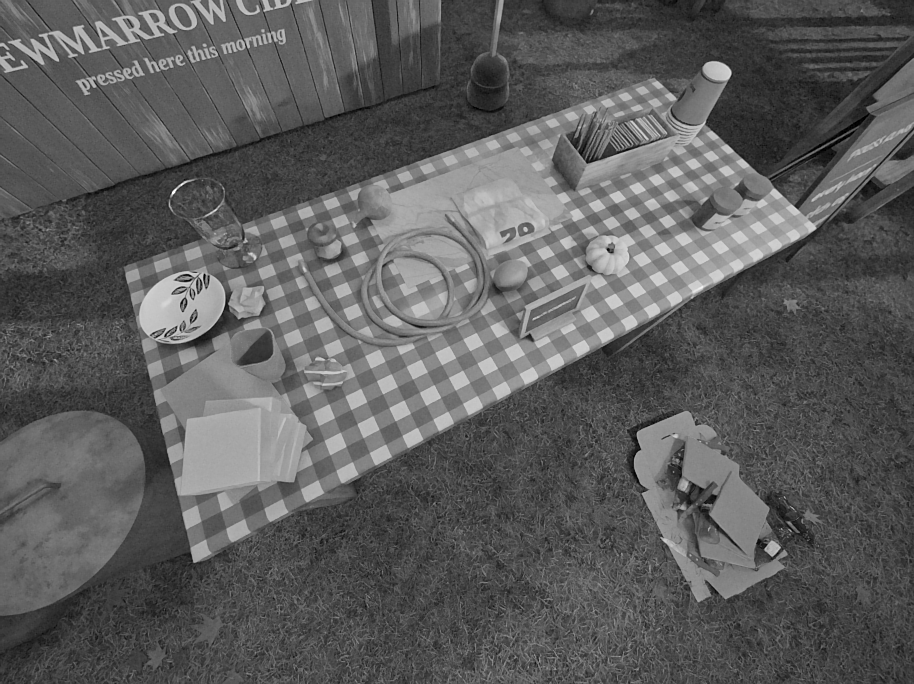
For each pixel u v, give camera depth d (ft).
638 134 2.820
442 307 2.442
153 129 5.877
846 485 4.928
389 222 2.688
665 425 4.981
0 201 5.707
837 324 5.875
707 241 2.738
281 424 1.770
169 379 2.187
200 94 5.786
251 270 2.494
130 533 2.728
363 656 4.041
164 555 3.476
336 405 2.166
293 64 6.053
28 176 5.613
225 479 1.460
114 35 4.799
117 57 4.987
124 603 4.128
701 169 3.022
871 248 6.480
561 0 8.474
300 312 2.388
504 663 4.052
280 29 5.582
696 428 5.037
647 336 5.614
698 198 2.899
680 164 3.035
